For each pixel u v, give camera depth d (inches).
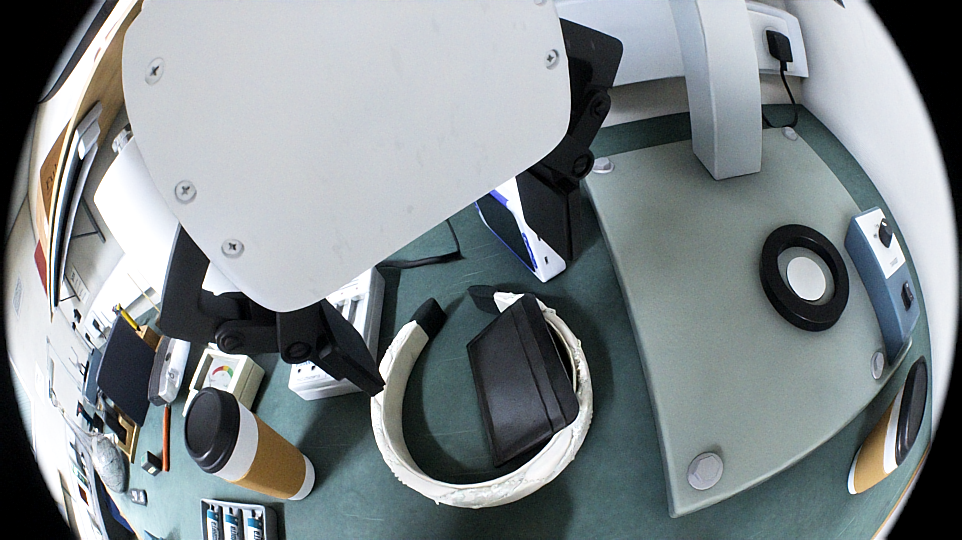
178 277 2.98
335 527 8.85
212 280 13.33
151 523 9.68
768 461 5.38
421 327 11.87
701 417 6.83
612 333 10.25
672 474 6.35
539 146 3.89
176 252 2.82
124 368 14.82
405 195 3.31
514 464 8.83
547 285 12.13
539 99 3.40
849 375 5.14
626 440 8.22
